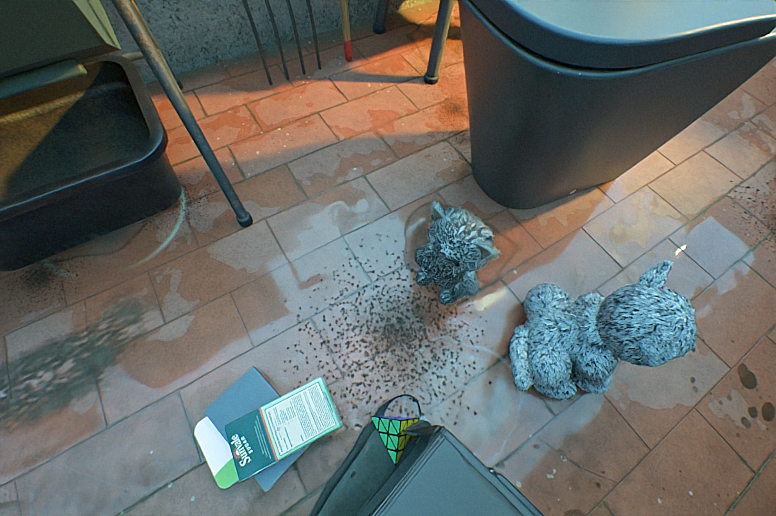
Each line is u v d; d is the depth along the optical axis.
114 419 0.604
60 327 0.676
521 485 0.586
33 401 0.610
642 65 0.441
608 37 0.392
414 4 1.327
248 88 1.050
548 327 0.621
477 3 0.473
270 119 0.988
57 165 0.864
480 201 0.880
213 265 0.758
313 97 1.043
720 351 0.717
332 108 1.023
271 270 0.759
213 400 0.627
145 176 0.700
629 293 0.505
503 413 0.640
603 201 0.901
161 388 0.632
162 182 0.748
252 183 0.873
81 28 0.446
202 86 1.045
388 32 1.235
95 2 0.586
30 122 0.779
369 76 1.106
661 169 0.969
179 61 1.042
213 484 0.565
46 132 0.808
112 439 0.589
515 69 0.475
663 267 0.493
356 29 1.232
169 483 0.564
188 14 0.962
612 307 0.517
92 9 0.513
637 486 0.593
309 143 0.949
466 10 0.509
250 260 0.768
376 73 1.115
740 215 0.901
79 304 0.700
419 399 0.646
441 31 0.976
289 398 0.557
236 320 0.701
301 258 0.777
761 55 0.546
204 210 0.826
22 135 0.787
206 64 1.090
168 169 0.757
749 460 0.619
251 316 0.706
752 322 0.753
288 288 0.740
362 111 1.023
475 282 0.653
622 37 0.393
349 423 0.620
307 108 1.018
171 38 0.985
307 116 1.003
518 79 0.486
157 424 0.603
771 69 1.253
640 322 0.477
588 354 0.565
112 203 0.712
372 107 1.033
